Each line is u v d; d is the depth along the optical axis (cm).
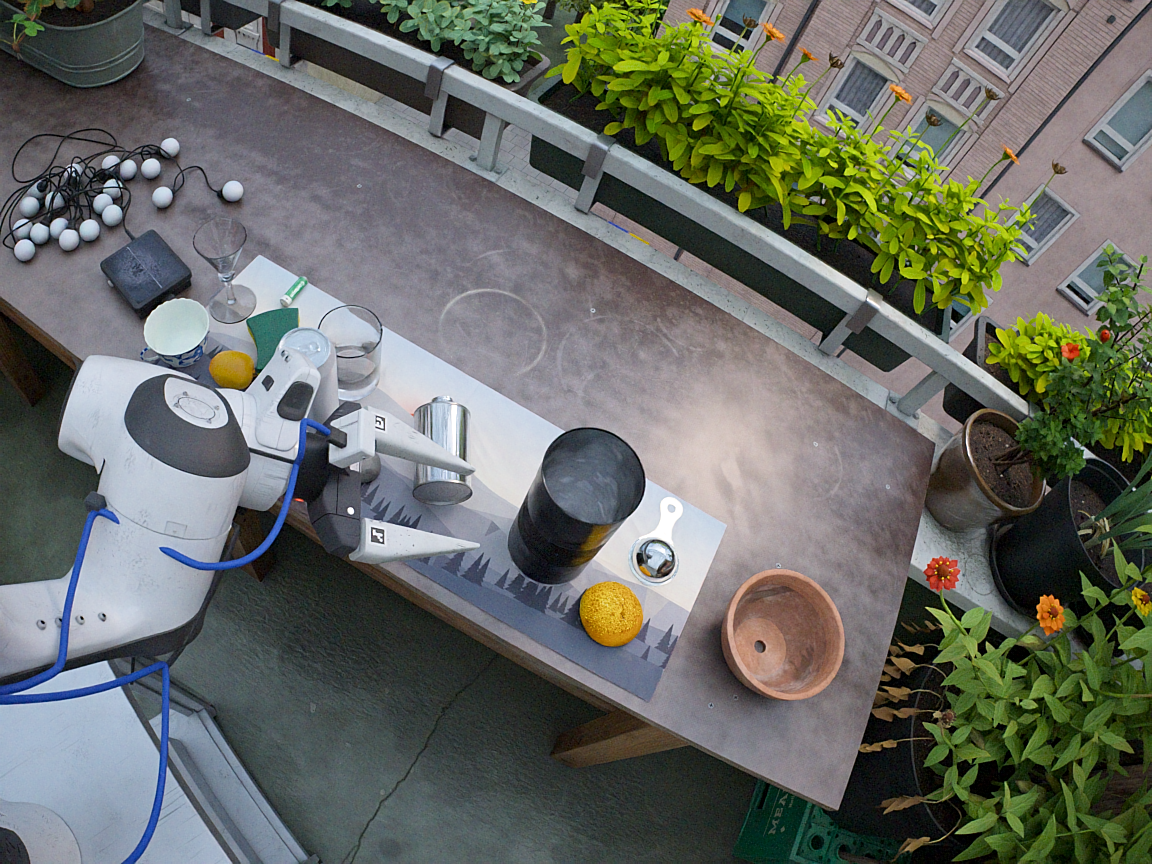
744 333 109.4
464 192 108.6
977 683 81.5
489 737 145.8
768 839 134.8
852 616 91.4
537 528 72.1
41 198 88.0
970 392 107.5
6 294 80.5
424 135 121.2
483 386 93.1
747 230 105.5
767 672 84.1
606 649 81.2
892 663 137.0
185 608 42.7
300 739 135.2
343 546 56.5
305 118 108.4
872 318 106.7
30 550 134.4
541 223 109.4
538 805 141.4
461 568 81.3
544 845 137.6
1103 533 94.0
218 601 143.3
